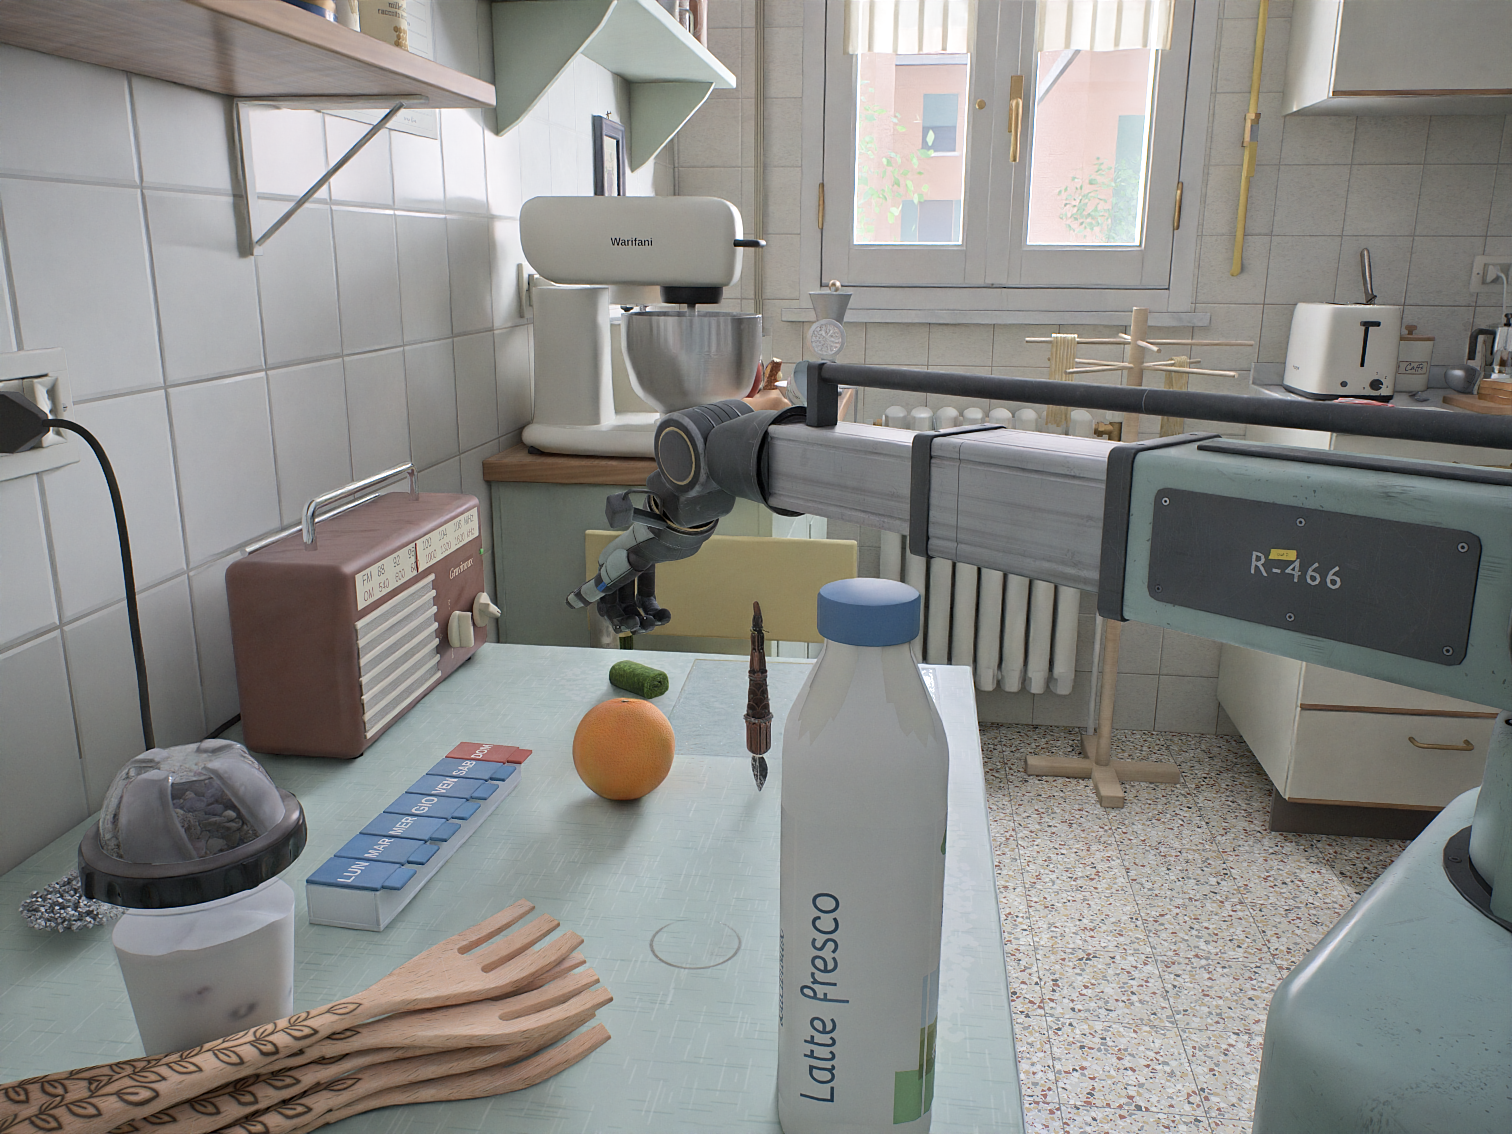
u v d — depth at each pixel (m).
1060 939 2.080
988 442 0.725
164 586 0.947
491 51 1.607
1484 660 0.515
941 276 2.783
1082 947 2.057
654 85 2.341
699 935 0.713
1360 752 2.335
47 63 0.799
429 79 0.930
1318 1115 0.422
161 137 0.921
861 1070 0.524
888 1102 0.528
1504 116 2.546
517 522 1.665
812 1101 0.531
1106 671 2.662
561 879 0.776
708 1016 0.637
